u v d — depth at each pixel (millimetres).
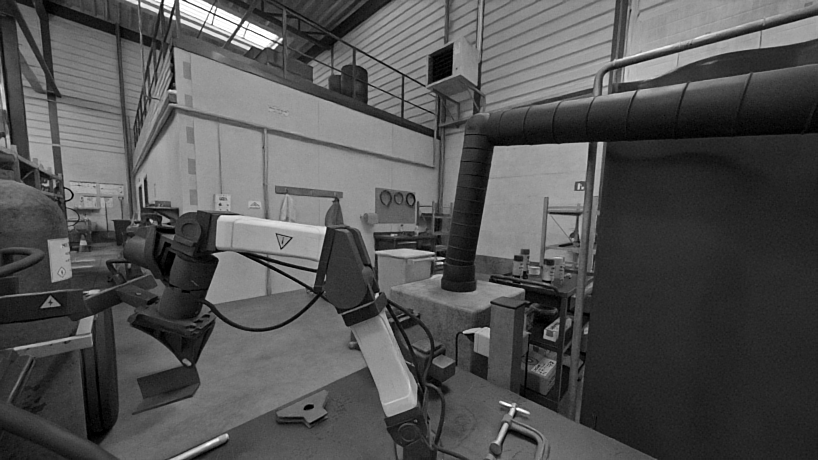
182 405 1868
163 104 3805
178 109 3471
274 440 574
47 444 116
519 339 882
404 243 5625
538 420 652
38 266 680
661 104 780
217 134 3781
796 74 618
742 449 921
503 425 611
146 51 10873
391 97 8405
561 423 644
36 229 674
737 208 881
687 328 954
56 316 269
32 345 651
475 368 1156
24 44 8887
